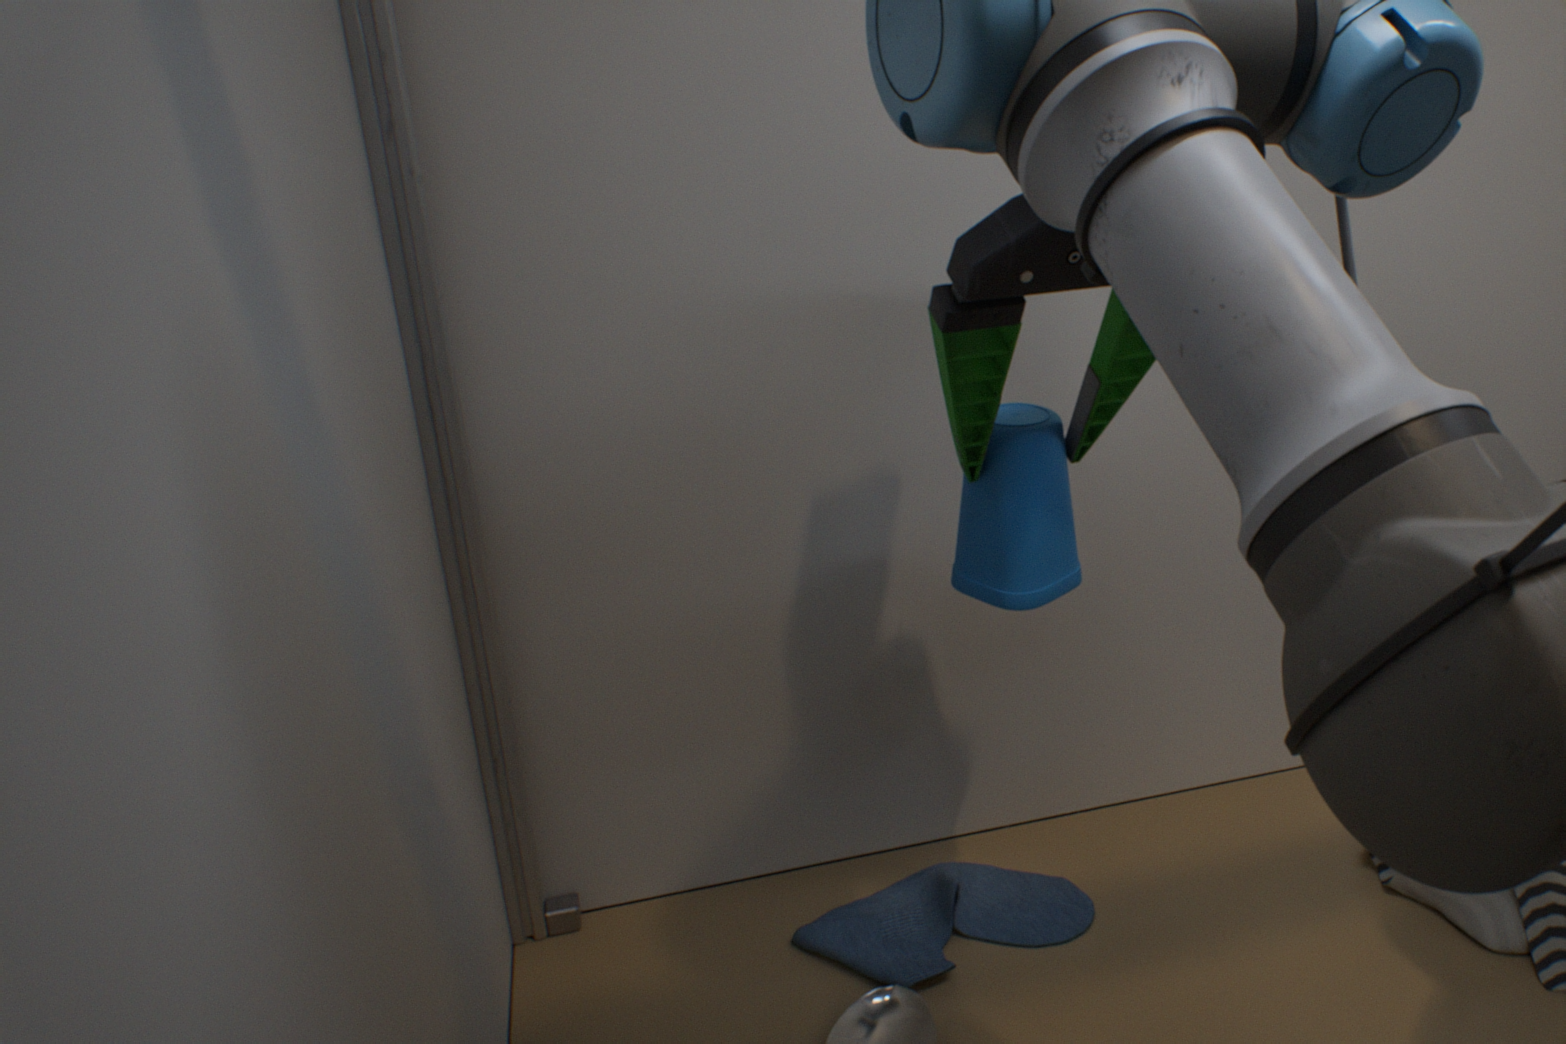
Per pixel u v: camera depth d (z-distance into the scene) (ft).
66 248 0.741
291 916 1.026
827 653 2.531
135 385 0.824
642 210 2.085
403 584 1.727
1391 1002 2.378
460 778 2.034
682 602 2.375
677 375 2.210
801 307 2.245
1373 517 0.791
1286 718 3.071
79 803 0.671
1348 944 2.529
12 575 0.628
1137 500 2.667
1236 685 2.969
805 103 2.116
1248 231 0.906
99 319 0.778
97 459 0.749
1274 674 3.001
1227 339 0.888
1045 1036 2.269
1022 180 1.031
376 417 1.677
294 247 1.323
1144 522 2.695
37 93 0.727
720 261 2.163
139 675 0.773
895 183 2.222
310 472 1.273
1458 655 0.721
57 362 0.710
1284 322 0.872
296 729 1.107
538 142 1.990
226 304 1.052
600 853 2.514
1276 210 0.923
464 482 2.084
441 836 1.788
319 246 1.448
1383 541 0.778
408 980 1.449
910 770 2.716
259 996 0.923
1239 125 0.975
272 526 1.109
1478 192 2.689
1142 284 0.946
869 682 2.593
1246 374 0.877
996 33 0.966
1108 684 2.826
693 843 2.585
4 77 0.687
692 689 2.451
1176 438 2.643
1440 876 0.783
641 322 2.153
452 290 2.026
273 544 1.105
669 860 2.579
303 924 1.057
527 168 1.998
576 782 2.436
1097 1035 2.276
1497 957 2.507
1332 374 0.852
